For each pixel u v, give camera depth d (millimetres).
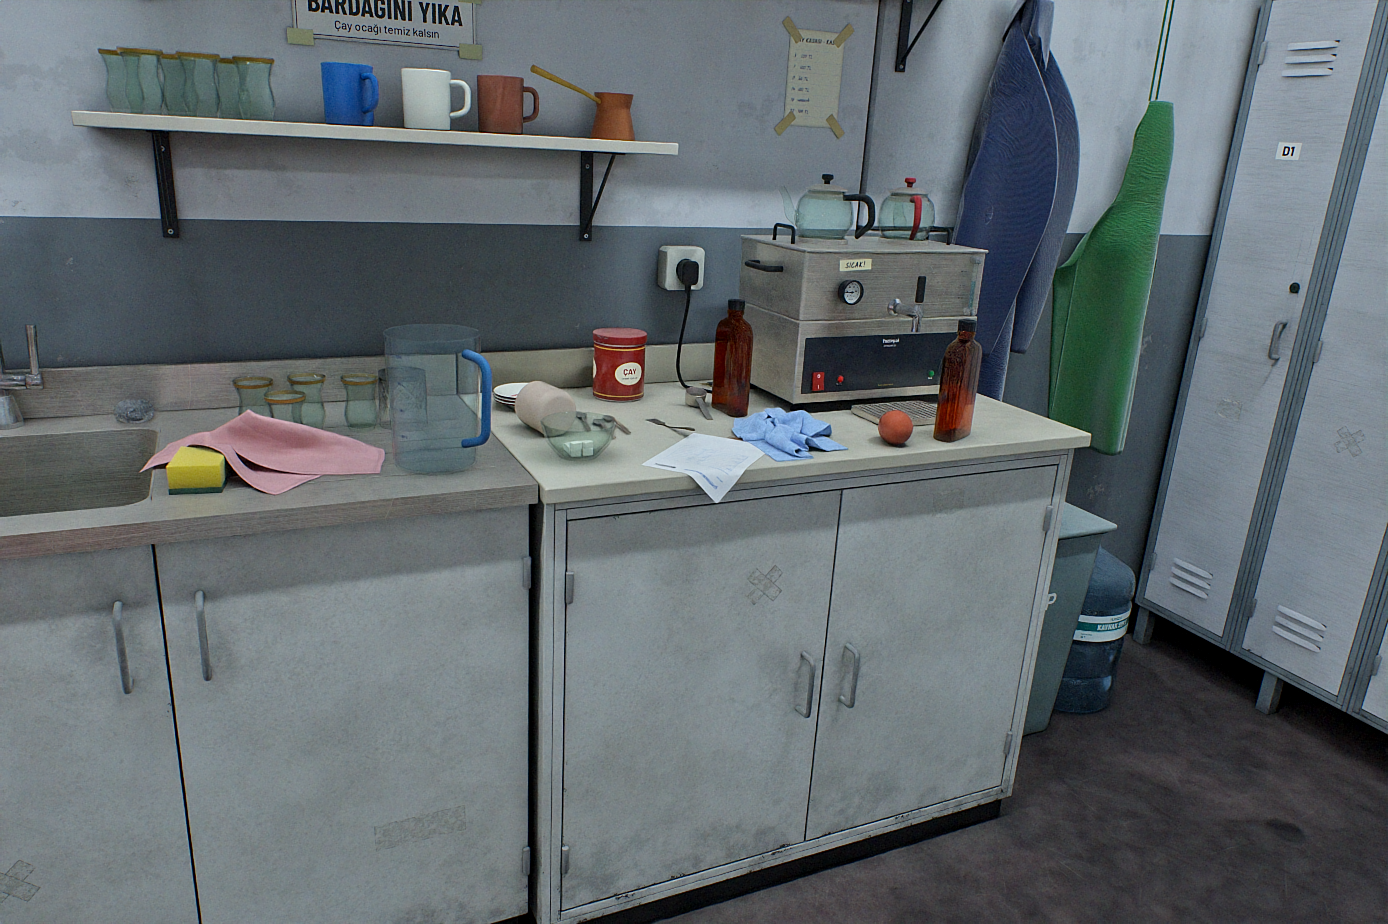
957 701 1955
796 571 1681
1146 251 2392
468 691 1505
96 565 1229
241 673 1348
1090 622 2476
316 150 1673
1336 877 2015
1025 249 2199
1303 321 2419
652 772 1681
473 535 1431
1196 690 2712
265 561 1315
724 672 1682
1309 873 2023
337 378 1784
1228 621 2674
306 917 1505
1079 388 2576
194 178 1610
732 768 1756
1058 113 2197
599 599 1532
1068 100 2193
